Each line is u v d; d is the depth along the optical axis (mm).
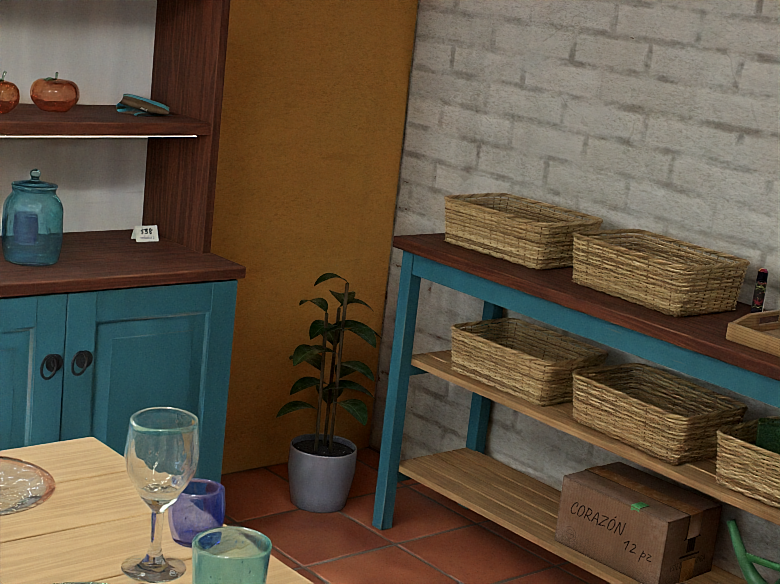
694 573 3203
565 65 3612
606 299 3111
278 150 3826
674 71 3344
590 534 3243
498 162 3819
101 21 3367
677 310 3002
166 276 3160
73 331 3050
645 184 3441
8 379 2977
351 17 3875
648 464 3058
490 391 3429
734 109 3222
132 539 1712
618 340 3046
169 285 3184
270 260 3904
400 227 4151
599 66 3527
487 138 3847
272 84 3758
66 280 2996
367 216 4098
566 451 3709
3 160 3292
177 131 3251
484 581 3481
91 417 3145
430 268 3496
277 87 3771
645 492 3232
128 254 3289
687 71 3315
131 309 3133
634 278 3078
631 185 3473
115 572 1619
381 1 3930
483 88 3843
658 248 3310
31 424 3040
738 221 3235
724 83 3240
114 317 3109
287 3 3724
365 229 4106
